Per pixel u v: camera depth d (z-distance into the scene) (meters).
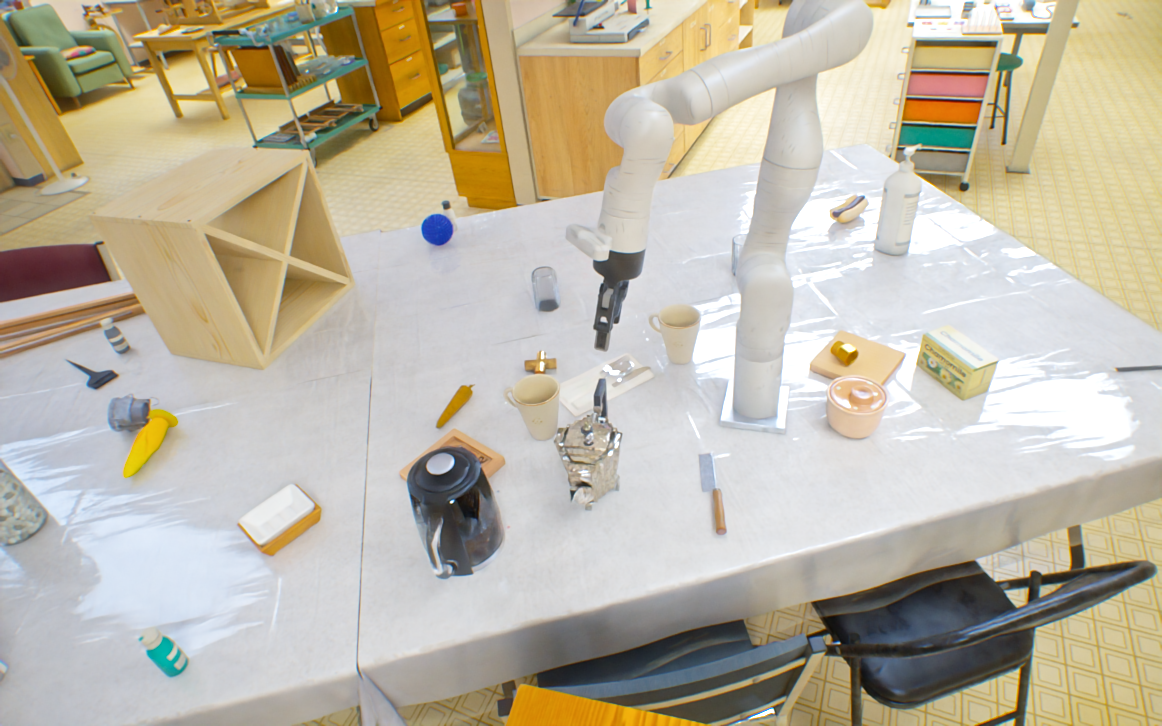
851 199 1.987
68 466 1.452
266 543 1.186
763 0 7.722
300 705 1.045
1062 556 1.876
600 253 0.926
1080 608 0.975
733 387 1.358
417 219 3.983
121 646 1.092
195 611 1.133
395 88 5.300
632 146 0.870
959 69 3.569
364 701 1.043
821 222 1.979
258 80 4.550
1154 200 3.366
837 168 2.259
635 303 1.738
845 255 1.825
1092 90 4.618
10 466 1.469
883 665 1.228
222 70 7.614
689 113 0.896
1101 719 1.540
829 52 0.912
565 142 3.530
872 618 1.297
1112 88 4.614
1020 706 1.372
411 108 5.623
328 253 1.885
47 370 1.757
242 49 4.453
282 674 1.030
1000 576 1.848
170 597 1.160
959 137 3.490
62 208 4.720
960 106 3.402
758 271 1.159
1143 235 3.123
